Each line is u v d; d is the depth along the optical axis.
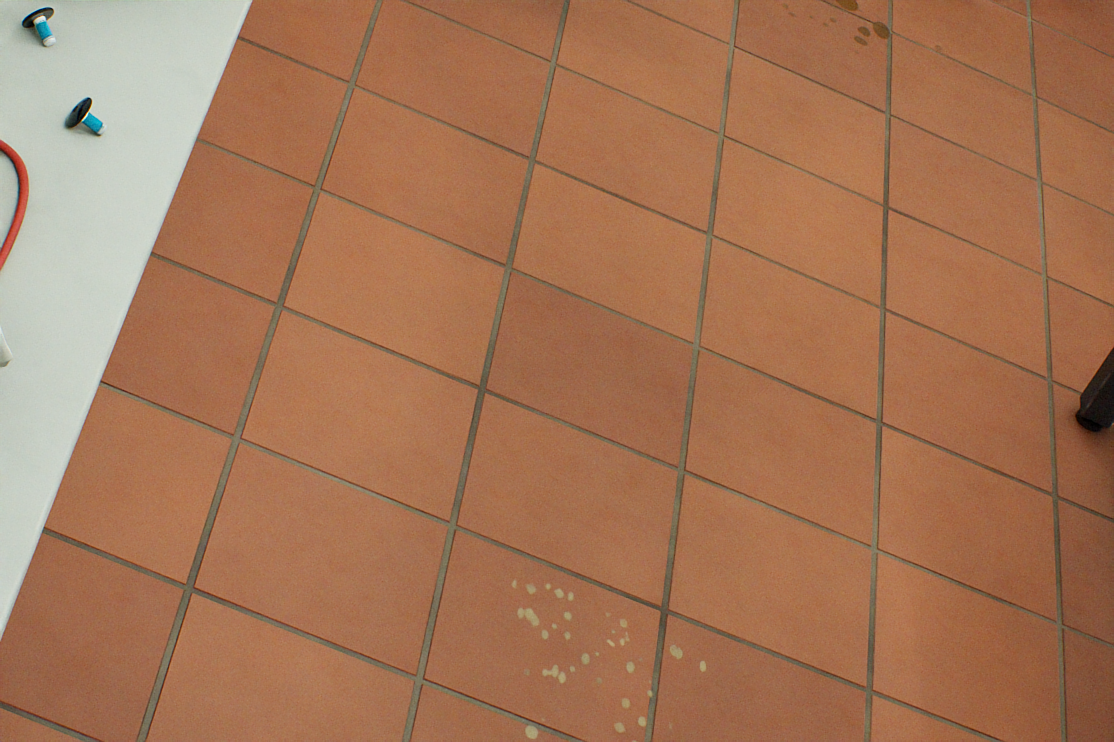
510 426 2.670
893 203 3.248
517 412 2.690
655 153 3.123
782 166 3.210
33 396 1.204
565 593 2.527
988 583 2.787
